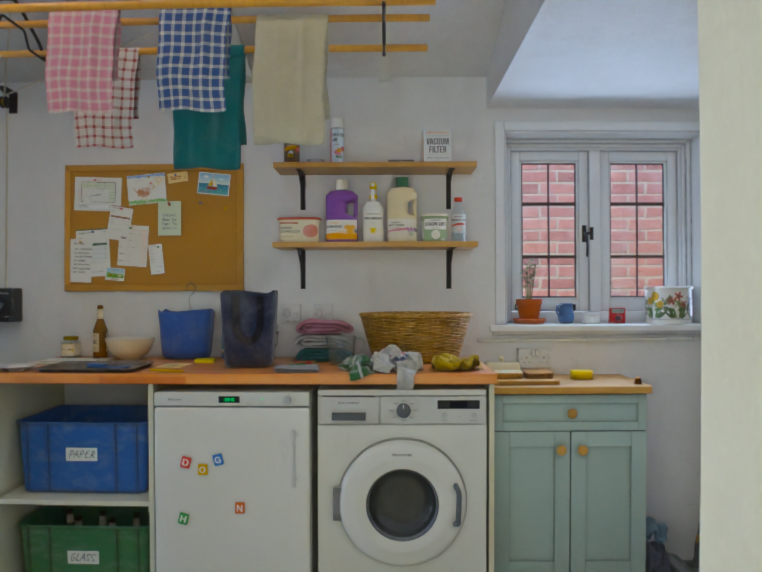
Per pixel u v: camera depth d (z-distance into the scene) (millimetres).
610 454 2670
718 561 745
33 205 3050
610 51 2304
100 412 2916
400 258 3029
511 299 3188
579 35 2162
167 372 2456
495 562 2666
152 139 3044
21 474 2664
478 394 2440
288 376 2416
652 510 3011
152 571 2450
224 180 3020
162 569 2411
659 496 3011
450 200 3022
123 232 3024
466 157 3026
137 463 2548
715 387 757
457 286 3025
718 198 749
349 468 2423
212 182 3020
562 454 2631
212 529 2409
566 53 2327
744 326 694
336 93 3034
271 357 2604
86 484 2554
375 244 2809
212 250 3022
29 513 2720
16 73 2982
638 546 2659
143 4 1974
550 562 2664
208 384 2631
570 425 2664
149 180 3025
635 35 2157
